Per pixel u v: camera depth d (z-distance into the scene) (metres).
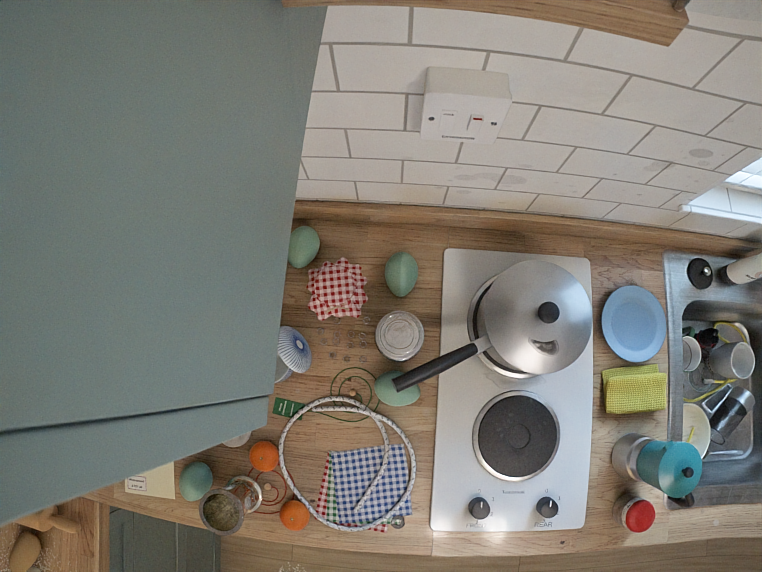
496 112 0.388
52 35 0.058
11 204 0.056
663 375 0.671
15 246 0.058
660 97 0.363
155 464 0.112
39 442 0.066
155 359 0.111
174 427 0.125
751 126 0.369
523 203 0.677
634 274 0.744
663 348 0.712
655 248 0.754
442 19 0.314
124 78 0.083
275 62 0.194
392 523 0.662
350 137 0.519
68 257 0.073
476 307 0.723
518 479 0.662
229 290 0.165
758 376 0.820
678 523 0.638
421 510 0.668
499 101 0.370
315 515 0.662
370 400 0.709
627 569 1.398
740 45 0.273
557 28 0.304
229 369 0.169
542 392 0.697
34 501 0.063
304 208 0.729
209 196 0.140
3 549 0.653
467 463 0.675
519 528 0.647
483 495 0.663
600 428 0.686
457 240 0.767
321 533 0.663
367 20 0.322
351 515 0.667
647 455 0.571
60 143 0.066
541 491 0.660
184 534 1.103
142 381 0.104
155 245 0.108
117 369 0.092
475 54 0.353
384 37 0.342
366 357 0.726
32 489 0.063
